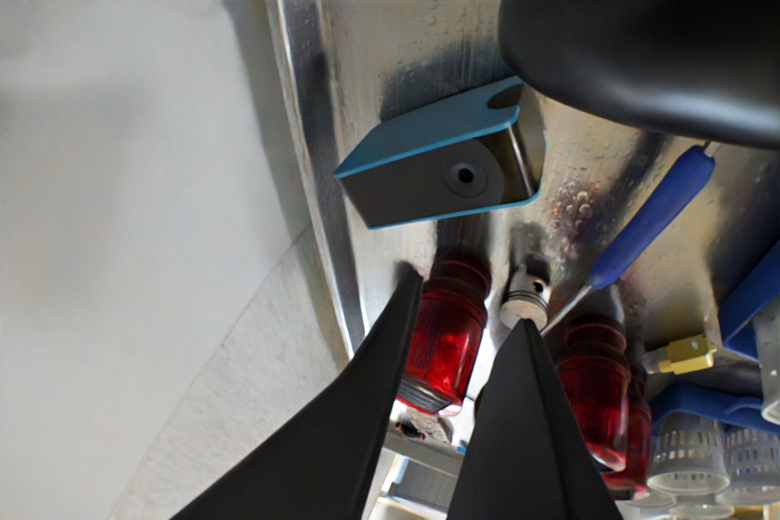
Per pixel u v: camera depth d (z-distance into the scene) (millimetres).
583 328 285
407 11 179
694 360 237
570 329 297
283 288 375
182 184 214
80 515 166
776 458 229
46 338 141
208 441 304
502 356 66
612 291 259
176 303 235
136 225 187
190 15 172
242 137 254
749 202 158
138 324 205
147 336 214
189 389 268
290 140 313
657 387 314
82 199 148
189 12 170
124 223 178
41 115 113
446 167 168
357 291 409
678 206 156
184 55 180
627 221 212
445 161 166
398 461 3442
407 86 215
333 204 297
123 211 176
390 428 812
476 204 176
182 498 276
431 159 168
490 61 182
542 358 55
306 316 443
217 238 261
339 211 312
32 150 114
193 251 240
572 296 282
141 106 166
